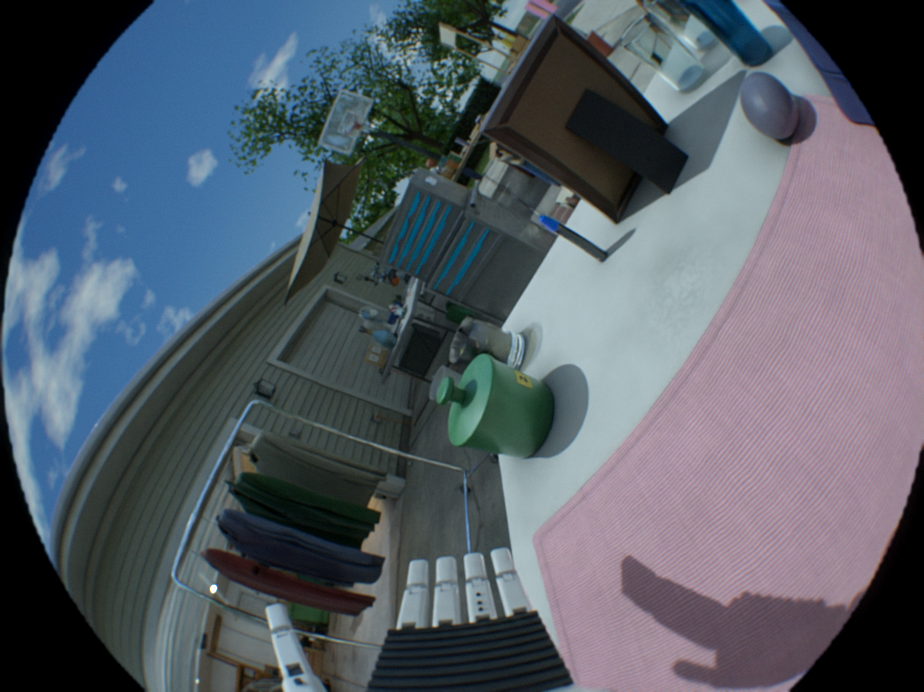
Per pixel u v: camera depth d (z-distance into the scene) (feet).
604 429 0.931
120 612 2.628
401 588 8.302
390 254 6.365
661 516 0.612
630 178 1.106
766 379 0.485
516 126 0.895
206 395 10.090
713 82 0.744
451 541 6.718
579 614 0.668
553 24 0.696
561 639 0.665
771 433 0.438
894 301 0.182
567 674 0.229
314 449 4.352
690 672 0.315
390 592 9.034
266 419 11.023
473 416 1.124
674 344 0.782
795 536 0.299
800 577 0.242
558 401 1.212
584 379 1.113
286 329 15.387
